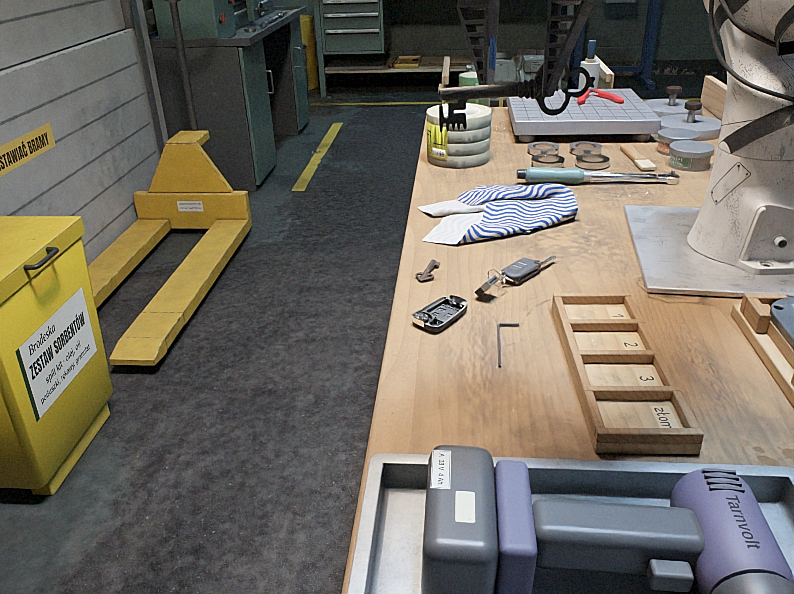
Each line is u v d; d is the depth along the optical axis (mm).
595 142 1477
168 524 1708
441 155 1350
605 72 3431
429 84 6142
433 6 6053
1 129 2337
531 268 928
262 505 1754
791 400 679
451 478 497
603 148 1438
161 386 2224
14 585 1563
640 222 1065
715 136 1465
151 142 3480
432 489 492
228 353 2383
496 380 732
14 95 2404
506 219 1090
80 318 1884
